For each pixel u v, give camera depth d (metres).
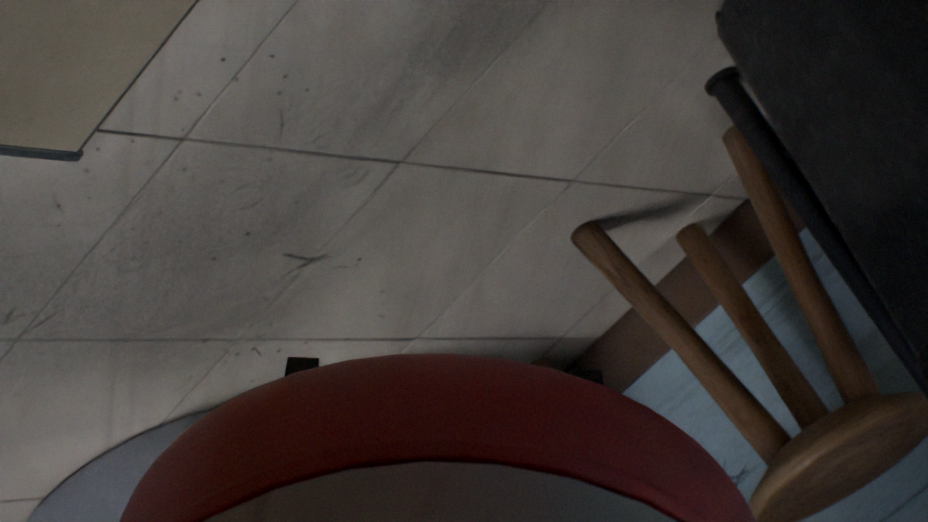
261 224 2.106
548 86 2.171
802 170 2.147
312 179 2.081
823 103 2.049
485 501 0.152
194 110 1.859
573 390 0.206
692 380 2.796
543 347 2.817
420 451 0.160
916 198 1.941
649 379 2.844
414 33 1.941
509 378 0.205
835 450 2.305
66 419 2.259
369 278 2.347
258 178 2.023
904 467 2.575
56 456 2.326
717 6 2.213
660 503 0.162
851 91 1.988
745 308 2.608
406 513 0.150
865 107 1.973
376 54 1.938
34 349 2.086
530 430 0.194
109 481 2.350
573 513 0.153
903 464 2.576
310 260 2.233
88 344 2.136
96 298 2.062
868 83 1.952
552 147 2.301
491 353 2.737
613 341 2.874
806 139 2.109
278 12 1.794
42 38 0.473
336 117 2.000
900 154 1.941
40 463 2.320
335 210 2.163
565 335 2.820
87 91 0.501
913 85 1.883
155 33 0.495
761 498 2.347
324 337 2.422
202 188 1.984
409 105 2.053
